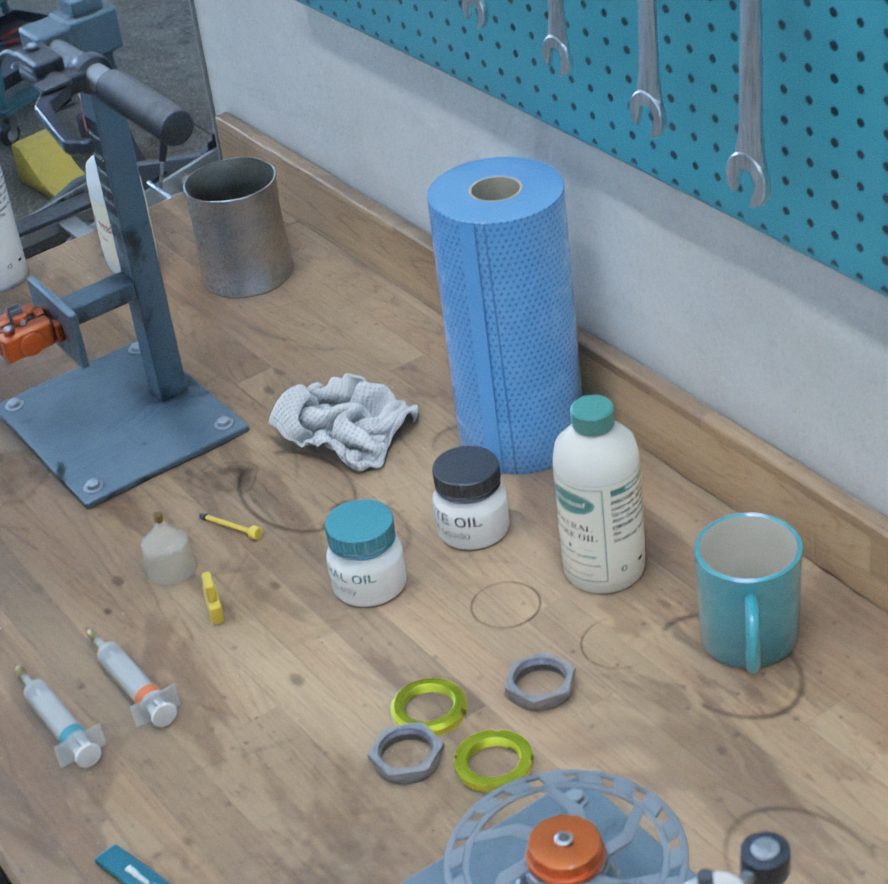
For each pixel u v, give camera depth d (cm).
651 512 163.6
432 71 177.6
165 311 180.3
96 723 149.5
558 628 152.8
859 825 131.7
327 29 191.7
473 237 156.0
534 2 153.9
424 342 189.9
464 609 156.0
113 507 173.0
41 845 139.1
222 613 157.5
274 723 147.4
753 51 126.4
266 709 148.8
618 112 150.7
